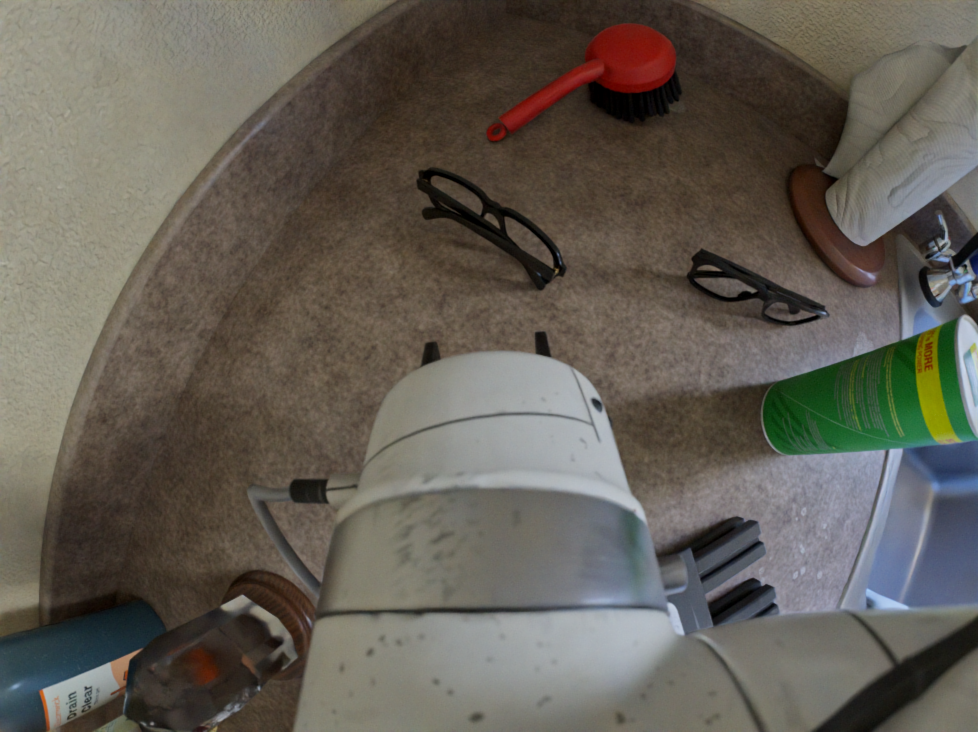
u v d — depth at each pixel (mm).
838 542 229
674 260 286
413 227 294
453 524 53
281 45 192
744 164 314
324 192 306
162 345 225
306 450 255
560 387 97
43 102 61
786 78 270
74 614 156
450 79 340
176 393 258
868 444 153
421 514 55
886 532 485
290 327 276
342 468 253
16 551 108
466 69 344
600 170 307
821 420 187
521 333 273
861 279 270
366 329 275
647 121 324
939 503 456
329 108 263
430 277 283
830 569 224
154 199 177
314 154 283
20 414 117
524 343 271
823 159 325
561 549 51
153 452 249
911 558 460
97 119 103
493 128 306
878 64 153
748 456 250
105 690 118
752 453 250
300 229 297
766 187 308
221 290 265
